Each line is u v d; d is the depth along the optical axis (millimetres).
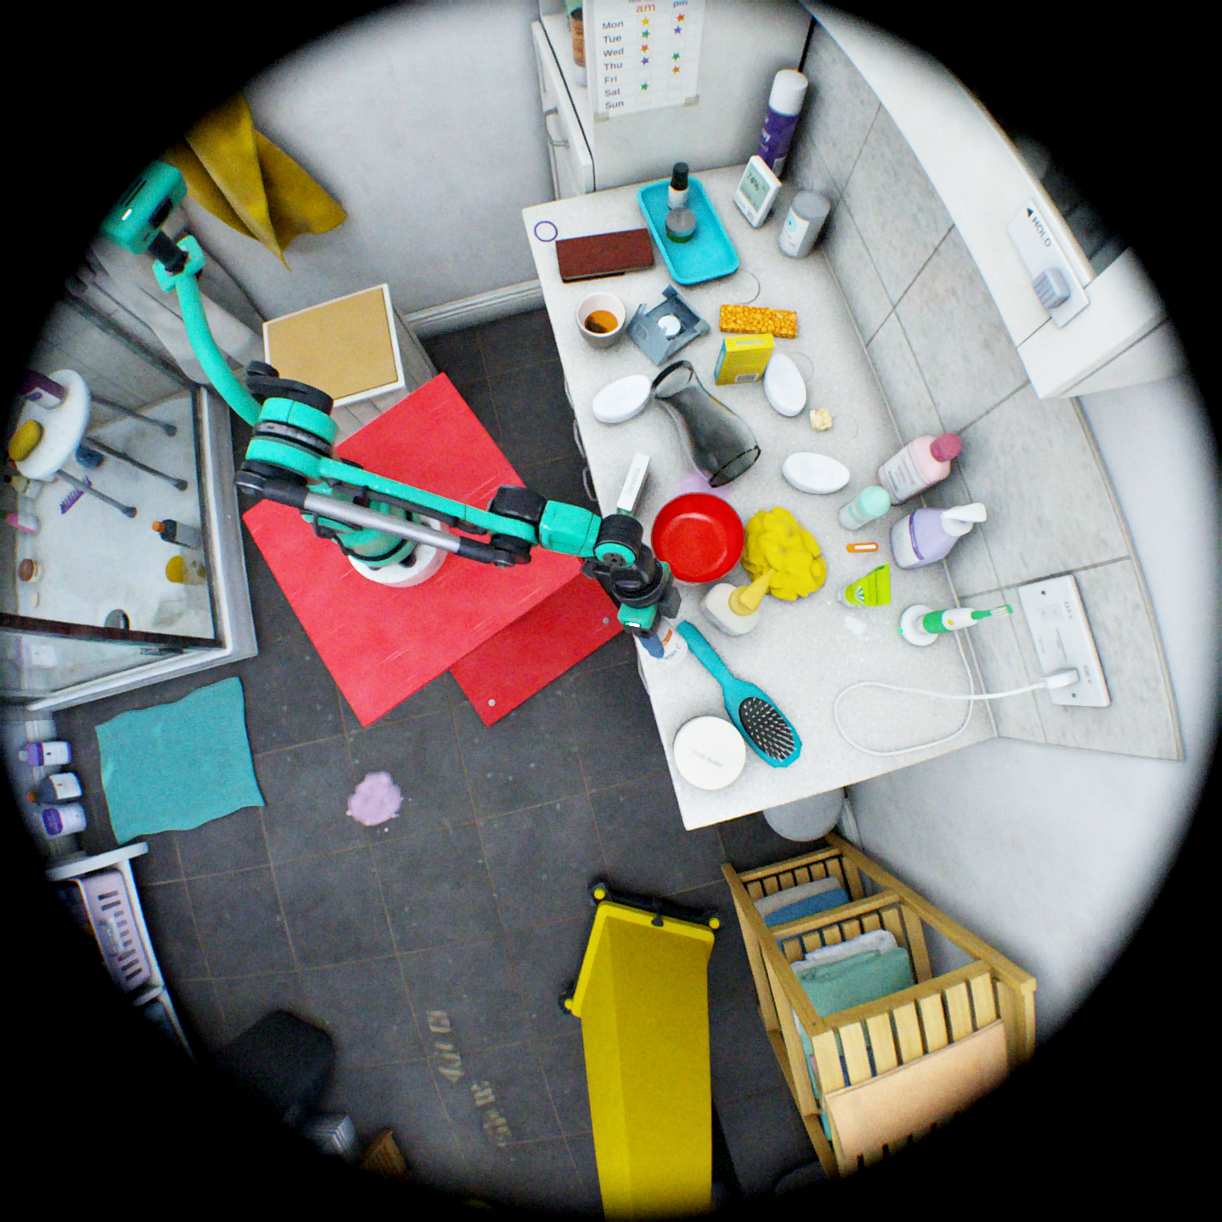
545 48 863
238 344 1316
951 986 729
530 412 1721
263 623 1647
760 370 782
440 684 1607
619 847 1528
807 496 786
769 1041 1434
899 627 755
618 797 1548
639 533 505
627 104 723
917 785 1019
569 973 1480
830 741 736
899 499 750
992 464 619
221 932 1512
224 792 1566
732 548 743
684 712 747
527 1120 1414
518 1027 1459
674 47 643
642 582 536
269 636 1641
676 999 1078
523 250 1521
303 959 1498
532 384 1735
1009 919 777
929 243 606
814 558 755
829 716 741
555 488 1683
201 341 551
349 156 1083
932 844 1002
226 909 1523
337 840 1548
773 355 819
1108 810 545
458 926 1506
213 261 1191
